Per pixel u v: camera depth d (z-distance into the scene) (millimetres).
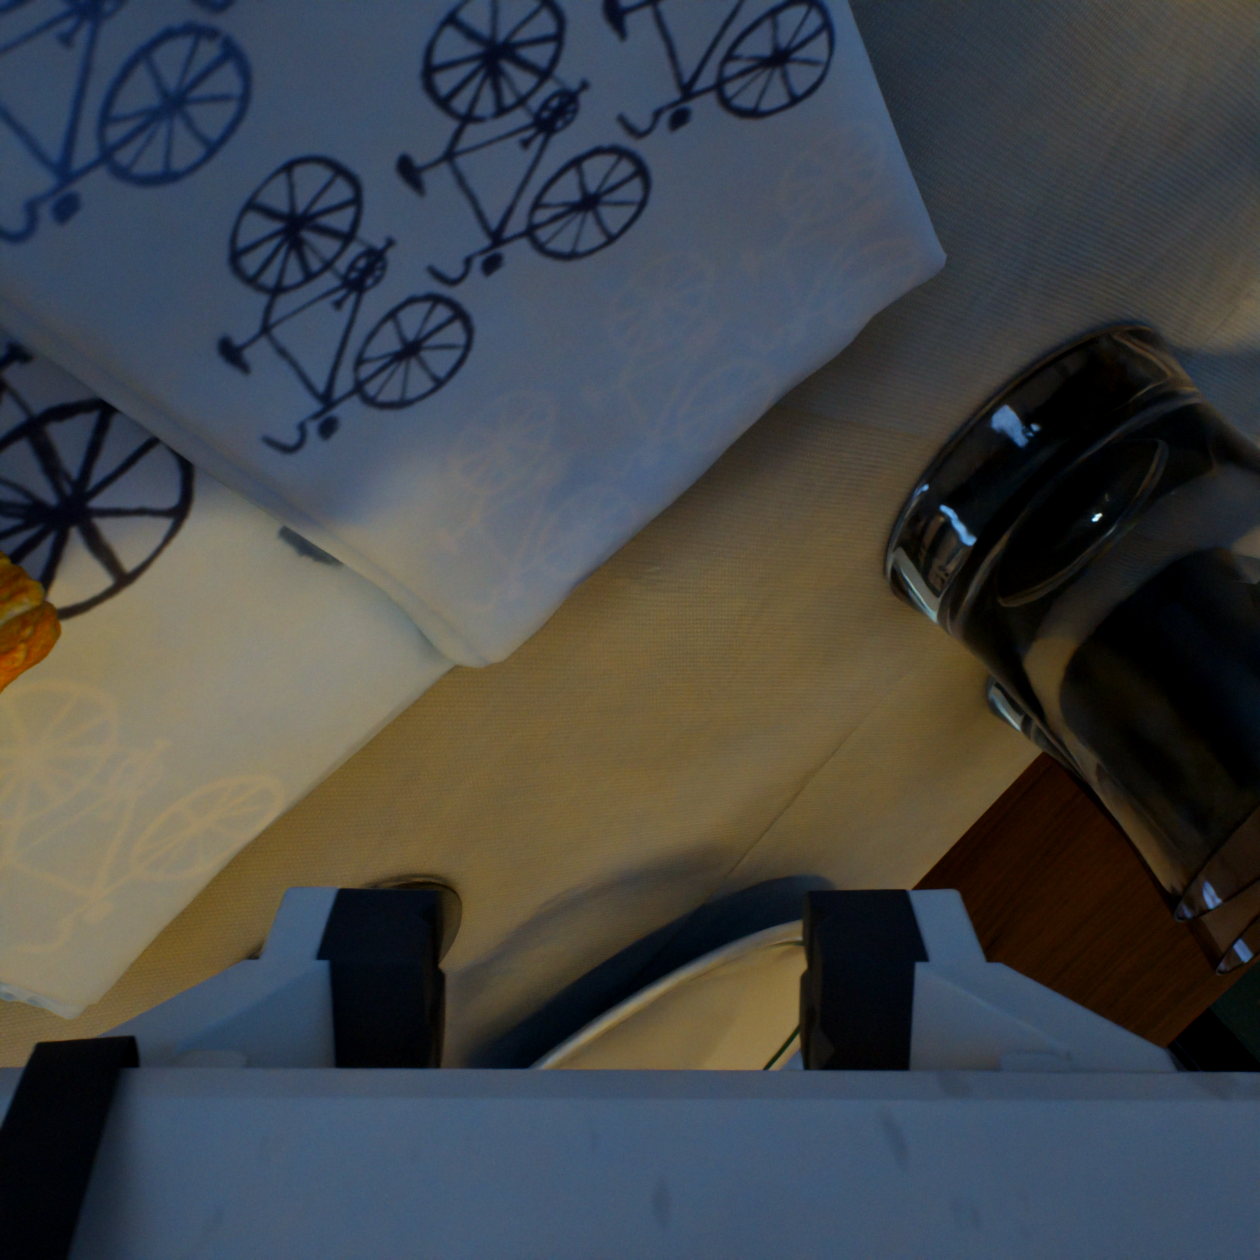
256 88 193
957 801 608
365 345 235
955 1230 112
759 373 293
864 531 406
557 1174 117
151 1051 144
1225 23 340
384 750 344
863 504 395
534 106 221
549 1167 117
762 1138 120
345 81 201
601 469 288
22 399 217
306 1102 124
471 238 233
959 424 396
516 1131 121
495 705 358
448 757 362
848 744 501
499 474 272
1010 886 993
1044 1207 114
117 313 199
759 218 263
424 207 224
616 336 266
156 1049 145
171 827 294
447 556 277
